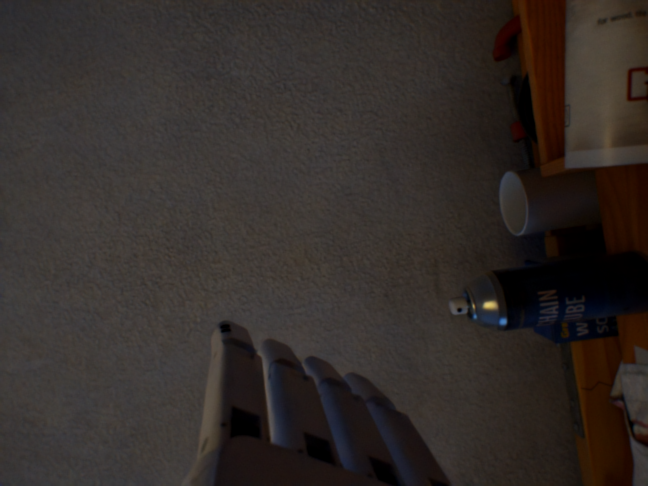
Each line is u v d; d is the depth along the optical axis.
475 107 0.605
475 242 0.605
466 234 0.605
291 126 0.611
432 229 0.607
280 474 0.083
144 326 0.619
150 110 0.621
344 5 0.610
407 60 0.607
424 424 0.606
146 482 0.621
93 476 0.625
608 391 0.509
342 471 0.092
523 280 0.383
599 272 0.379
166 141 0.620
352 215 0.611
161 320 0.619
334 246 0.613
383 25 0.608
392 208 0.608
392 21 0.608
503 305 0.377
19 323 0.627
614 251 0.430
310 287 0.612
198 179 0.618
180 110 0.618
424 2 0.606
